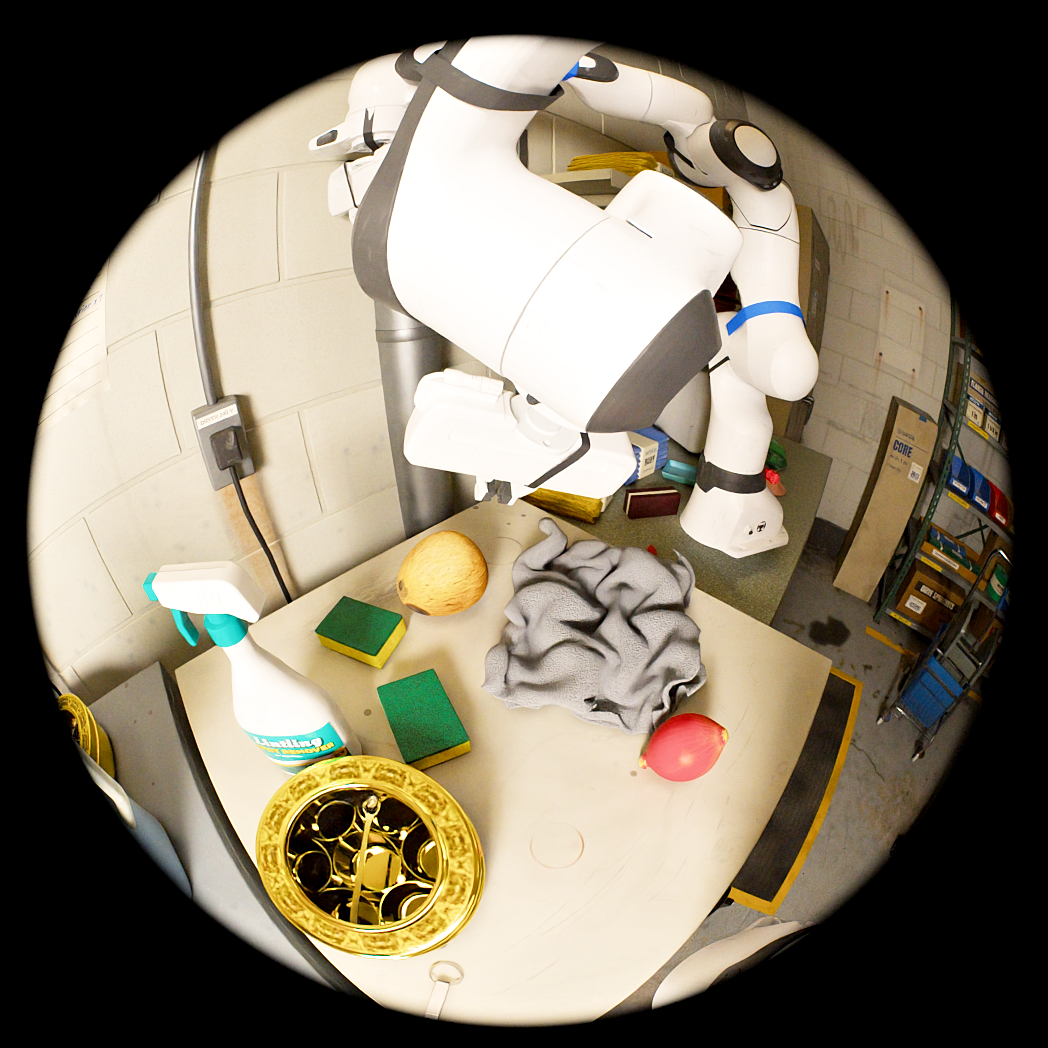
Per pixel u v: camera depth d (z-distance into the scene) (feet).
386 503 2.640
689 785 1.188
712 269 0.543
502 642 1.619
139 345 1.140
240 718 0.968
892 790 3.054
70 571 1.130
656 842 1.030
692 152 1.200
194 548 1.753
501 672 1.428
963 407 3.198
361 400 2.209
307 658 1.627
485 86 0.269
